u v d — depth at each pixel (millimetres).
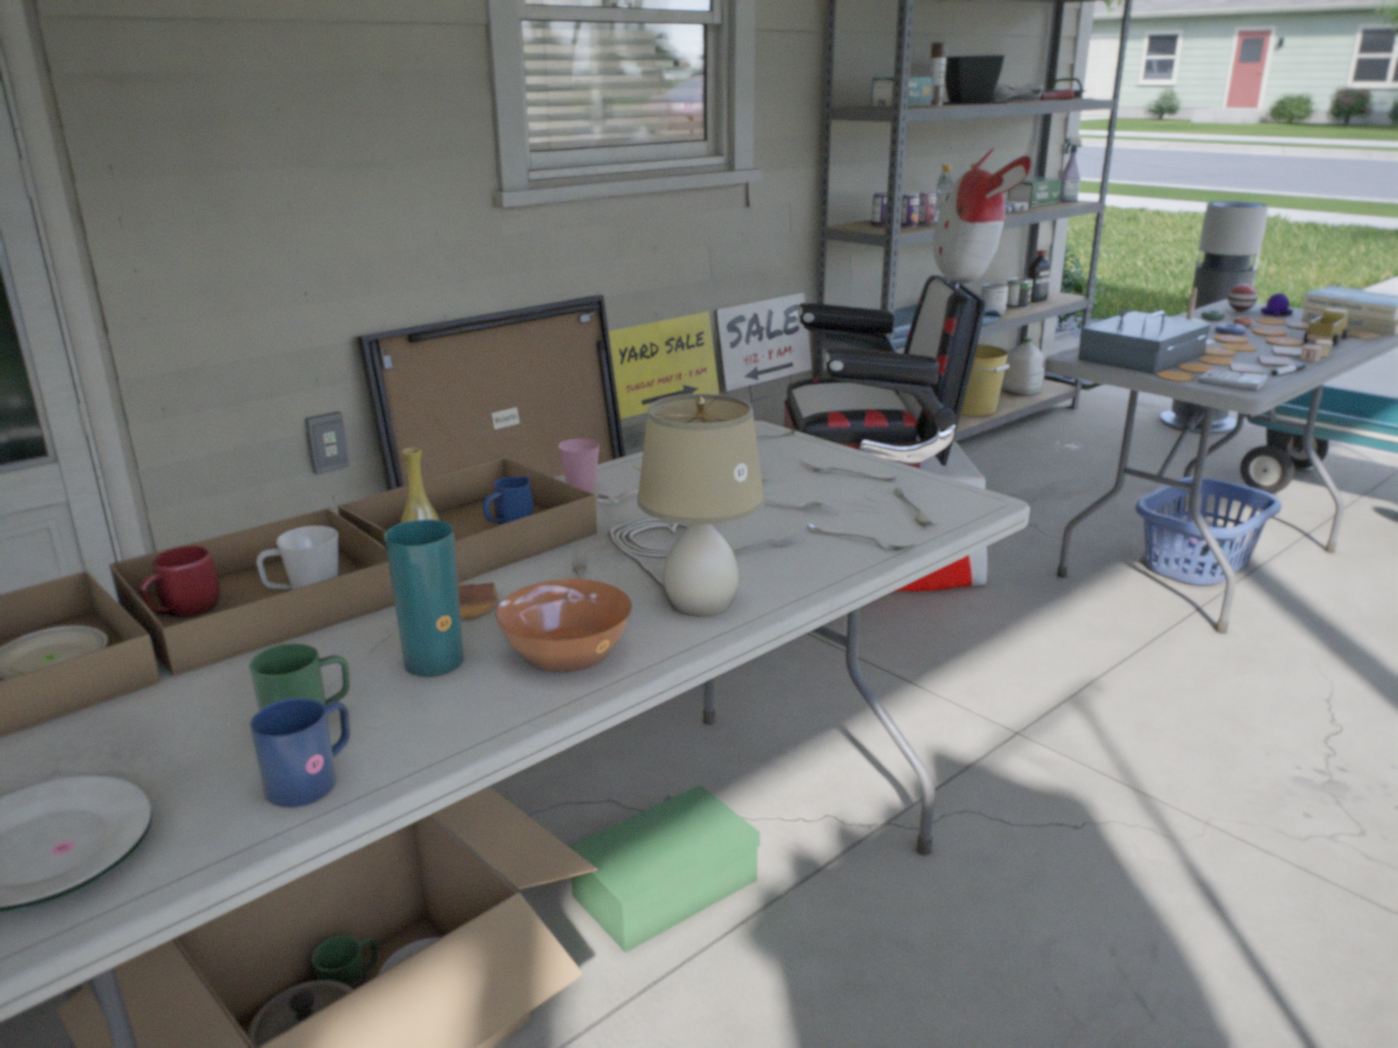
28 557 2596
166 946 1654
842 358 3016
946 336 3154
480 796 2054
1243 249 4514
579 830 2332
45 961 1022
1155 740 2625
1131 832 2312
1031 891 2149
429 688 1465
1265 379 2807
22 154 2350
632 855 2077
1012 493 4144
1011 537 3758
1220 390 2767
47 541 2614
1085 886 2161
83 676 1411
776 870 2211
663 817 2182
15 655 1528
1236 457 4502
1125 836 2300
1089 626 3159
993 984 1933
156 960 1638
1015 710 2752
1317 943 2016
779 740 2637
